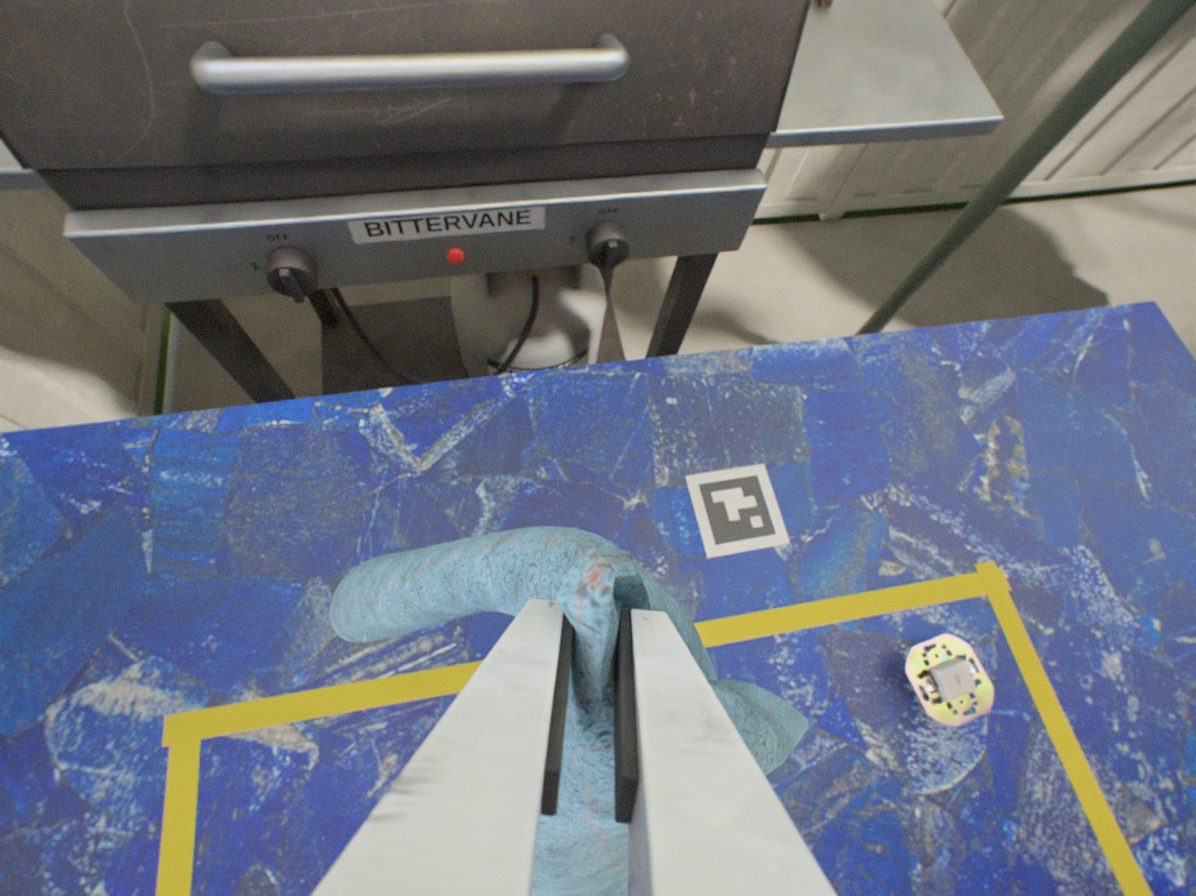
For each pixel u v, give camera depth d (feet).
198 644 1.633
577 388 2.056
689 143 1.953
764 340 5.166
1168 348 2.372
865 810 1.629
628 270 5.326
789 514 1.948
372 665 1.655
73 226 1.735
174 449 1.841
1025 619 1.883
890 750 1.695
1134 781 1.727
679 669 0.266
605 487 1.925
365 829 0.176
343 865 0.165
